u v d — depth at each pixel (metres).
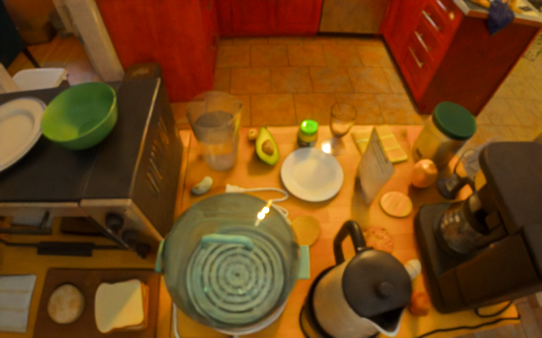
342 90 2.354
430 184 0.742
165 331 0.586
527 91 2.502
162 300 0.621
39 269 0.639
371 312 0.420
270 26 2.572
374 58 2.619
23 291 0.599
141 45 1.782
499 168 0.454
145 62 1.895
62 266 0.648
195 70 1.992
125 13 1.584
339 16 2.519
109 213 0.480
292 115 2.185
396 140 0.881
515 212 0.409
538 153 0.477
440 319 0.607
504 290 0.415
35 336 0.540
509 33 1.595
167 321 0.597
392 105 2.281
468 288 0.504
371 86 2.397
